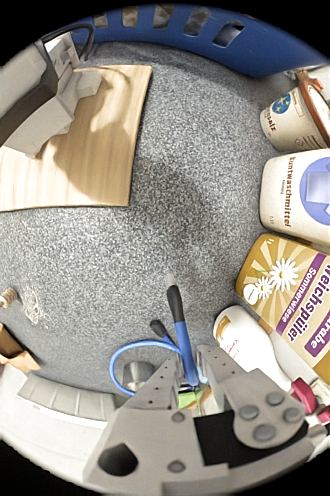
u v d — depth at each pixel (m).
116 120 0.092
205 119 0.114
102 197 0.115
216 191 0.145
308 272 0.093
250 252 0.174
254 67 0.061
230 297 0.199
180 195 0.139
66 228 0.124
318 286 0.080
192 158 0.128
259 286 0.145
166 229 0.147
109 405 0.210
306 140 0.083
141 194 0.131
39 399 0.126
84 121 0.085
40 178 0.092
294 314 0.094
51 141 0.082
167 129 0.113
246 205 0.157
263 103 0.110
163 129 0.112
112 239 0.139
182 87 0.094
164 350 0.210
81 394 0.209
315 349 0.061
